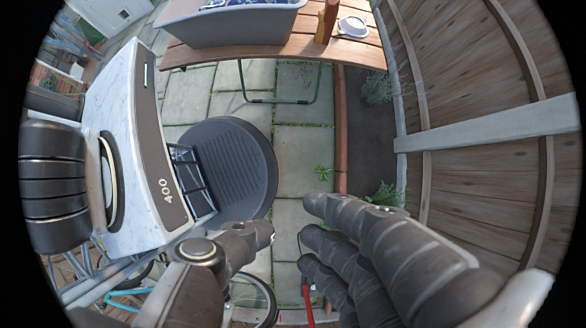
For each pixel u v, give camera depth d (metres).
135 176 0.129
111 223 0.109
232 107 0.997
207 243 0.067
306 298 0.818
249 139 0.701
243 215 0.684
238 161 0.693
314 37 0.301
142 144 0.148
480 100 0.362
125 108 0.129
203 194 0.616
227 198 0.680
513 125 0.199
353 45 0.318
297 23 0.309
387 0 0.775
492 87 0.284
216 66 1.004
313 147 1.030
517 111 0.173
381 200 0.850
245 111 1.003
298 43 0.306
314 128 1.036
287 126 1.022
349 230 0.082
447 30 0.423
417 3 0.536
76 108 0.094
